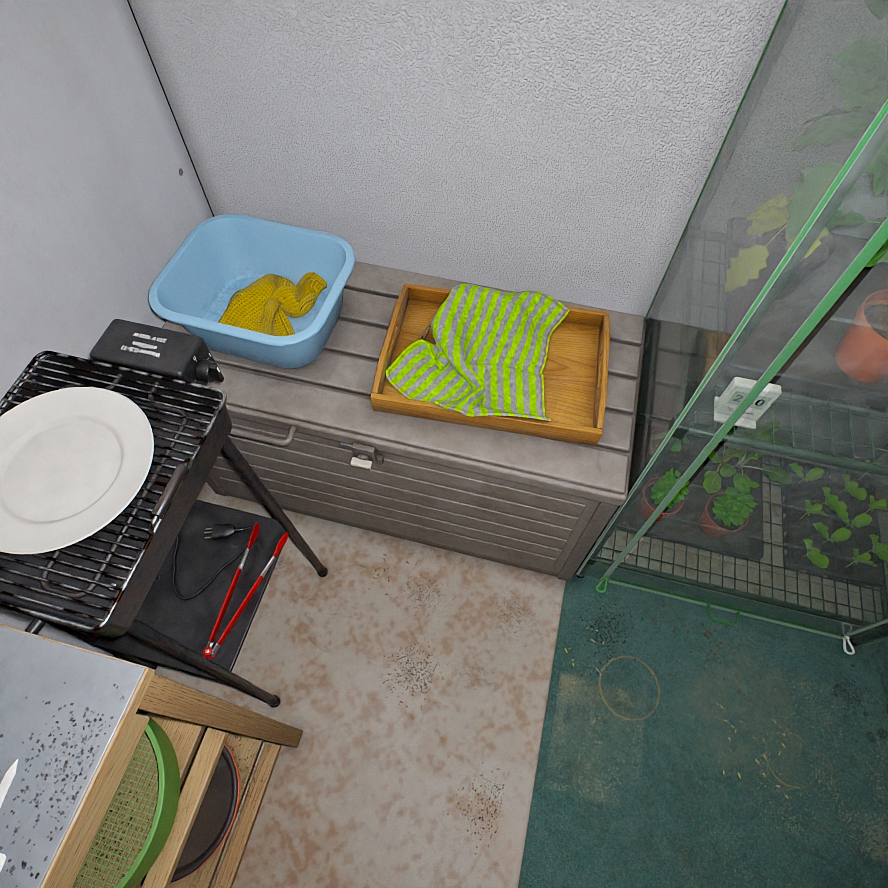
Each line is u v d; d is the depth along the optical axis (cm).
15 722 54.8
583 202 112.0
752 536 139.6
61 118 93.2
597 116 97.8
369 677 137.8
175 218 125.8
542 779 127.3
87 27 94.2
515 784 127.2
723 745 131.0
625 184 106.7
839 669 139.2
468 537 140.7
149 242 119.5
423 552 153.1
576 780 127.3
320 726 132.5
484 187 114.6
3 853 49.8
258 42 101.5
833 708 134.9
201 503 126.0
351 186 122.3
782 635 142.9
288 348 106.8
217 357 116.5
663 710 134.4
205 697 76.8
